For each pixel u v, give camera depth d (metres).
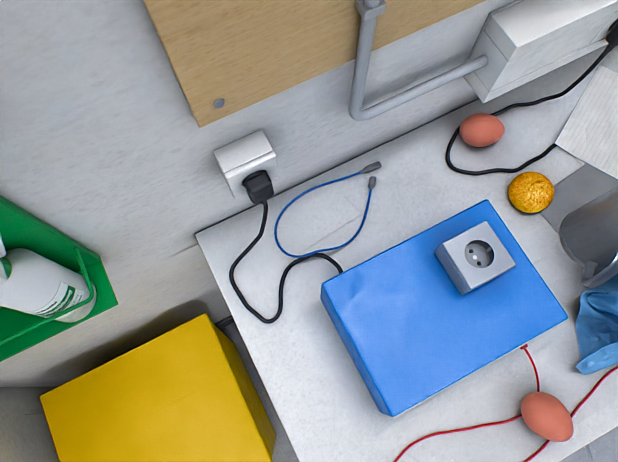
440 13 0.547
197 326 1.095
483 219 0.684
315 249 0.799
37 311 0.582
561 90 0.889
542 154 0.840
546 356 0.738
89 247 0.680
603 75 0.897
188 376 1.060
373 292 0.653
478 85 0.728
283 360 0.742
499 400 0.719
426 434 0.706
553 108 0.877
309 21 0.453
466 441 0.702
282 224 0.813
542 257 0.788
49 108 0.419
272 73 0.497
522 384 0.726
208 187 0.691
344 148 0.801
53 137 0.453
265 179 0.613
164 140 0.541
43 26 0.348
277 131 0.644
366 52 0.511
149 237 0.744
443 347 0.629
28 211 0.536
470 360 0.623
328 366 0.739
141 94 0.458
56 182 0.514
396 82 0.683
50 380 1.200
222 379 1.057
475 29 0.657
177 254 0.862
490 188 0.829
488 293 0.650
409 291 0.653
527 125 0.867
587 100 0.879
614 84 0.888
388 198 0.826
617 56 0.911
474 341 0.631
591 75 0.898
